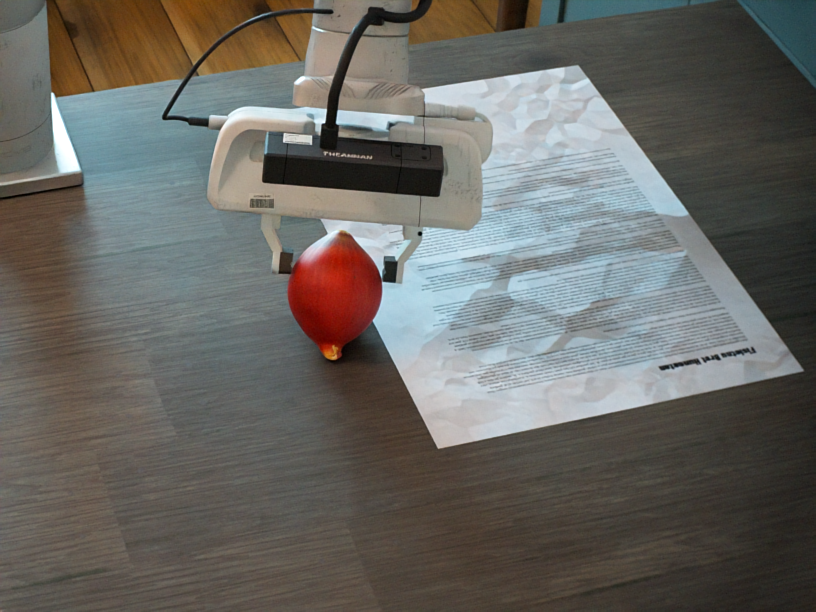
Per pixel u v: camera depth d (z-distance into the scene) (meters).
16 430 1.319
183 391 1.352
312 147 1.283
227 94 1.636
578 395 1.353
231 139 1.331
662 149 1.586
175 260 1.464
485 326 1.409
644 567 1.229
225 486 1.281
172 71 3.131
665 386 1.362
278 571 1.223
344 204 1.347
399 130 1.334
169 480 1.284
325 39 1.313
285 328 1.405
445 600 1.206
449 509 1.267
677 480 1.290
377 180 1.282
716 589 1.214
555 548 1.241
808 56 2.116
